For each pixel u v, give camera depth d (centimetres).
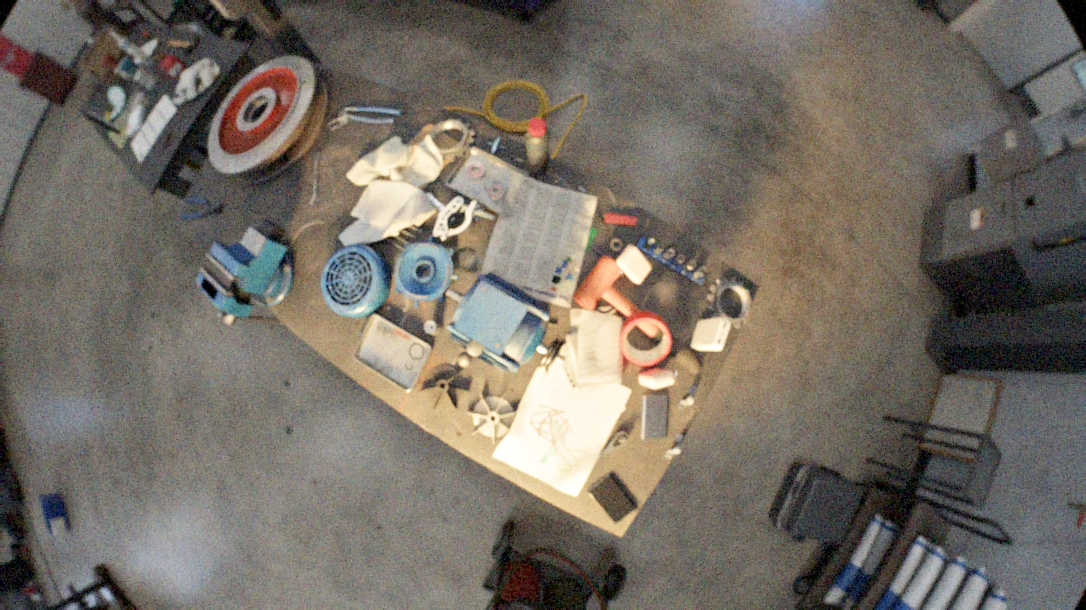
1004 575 58.2
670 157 167.8
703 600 149.8
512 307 55.3
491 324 55.1
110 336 162.4
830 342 160.1
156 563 148.5
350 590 150.9
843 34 178.9
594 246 76.7
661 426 72.9
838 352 159.7
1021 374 95.8
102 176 174.2
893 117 172.7
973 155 164.0
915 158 170.0
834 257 163.8
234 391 159.6
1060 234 58.9
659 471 73.0
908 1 189.5
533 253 76.1
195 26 141.5
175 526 151.9
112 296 164.8
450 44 174.5
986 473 84.2
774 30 177.0
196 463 156.0
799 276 162.9
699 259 76.5
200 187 79.3
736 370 159.5
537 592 130.7
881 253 164.0
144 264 166.2
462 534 154.2
